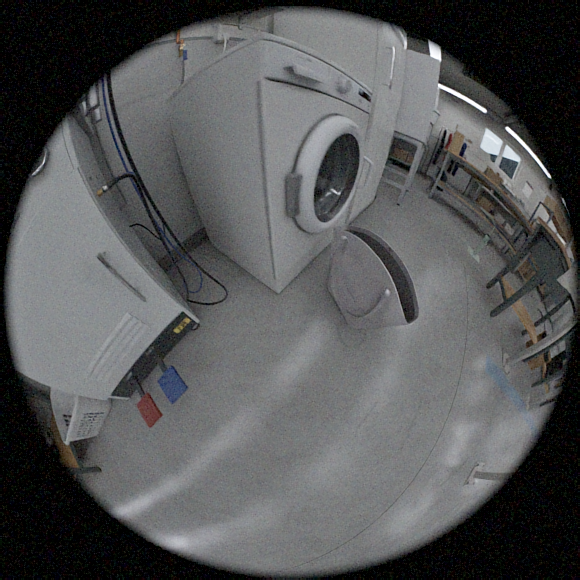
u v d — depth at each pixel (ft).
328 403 1.615
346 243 1.725
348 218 2.964
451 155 3.099
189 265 2.714
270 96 0.482
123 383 1.096
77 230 0.335
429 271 2.748
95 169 0.431
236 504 0.753
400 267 1.433
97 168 0.497
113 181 0.485
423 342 1.961
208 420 1.435
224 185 1.323
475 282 2.669
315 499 0.863
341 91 0.656
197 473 0.968
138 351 1.163
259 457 1.230
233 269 2.649
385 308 1.420
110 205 0.715
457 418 1.175
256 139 0.751
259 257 1.927
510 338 1.657
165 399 1.488
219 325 2.121
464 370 1.597
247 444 1.317
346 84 0.560
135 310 1.000
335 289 2.222
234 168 1.070
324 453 1.266
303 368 1.851
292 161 1.014
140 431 1.109
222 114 0.660
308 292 2.425
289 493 0.934
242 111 0.597
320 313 2.245
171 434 1.227
